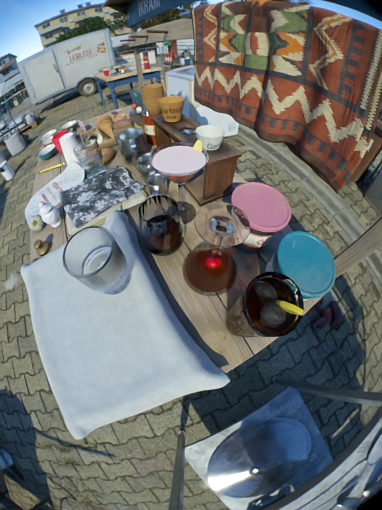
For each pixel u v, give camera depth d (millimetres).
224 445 504
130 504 377
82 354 259
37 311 293
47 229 450
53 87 3066
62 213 475
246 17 104
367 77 56
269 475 356
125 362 255
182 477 313
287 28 79
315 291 234
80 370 246
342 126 121
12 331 976
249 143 1896
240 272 367
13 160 2302
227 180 421
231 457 460
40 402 746
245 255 384
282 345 906
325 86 104
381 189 1185
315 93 126
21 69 2060
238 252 389
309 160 189
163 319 284
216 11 120
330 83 96
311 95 134
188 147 331
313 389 456
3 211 1619
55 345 264
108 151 567
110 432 696
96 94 3754
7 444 471
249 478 368
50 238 434
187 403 792
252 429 531
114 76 1596
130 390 231
